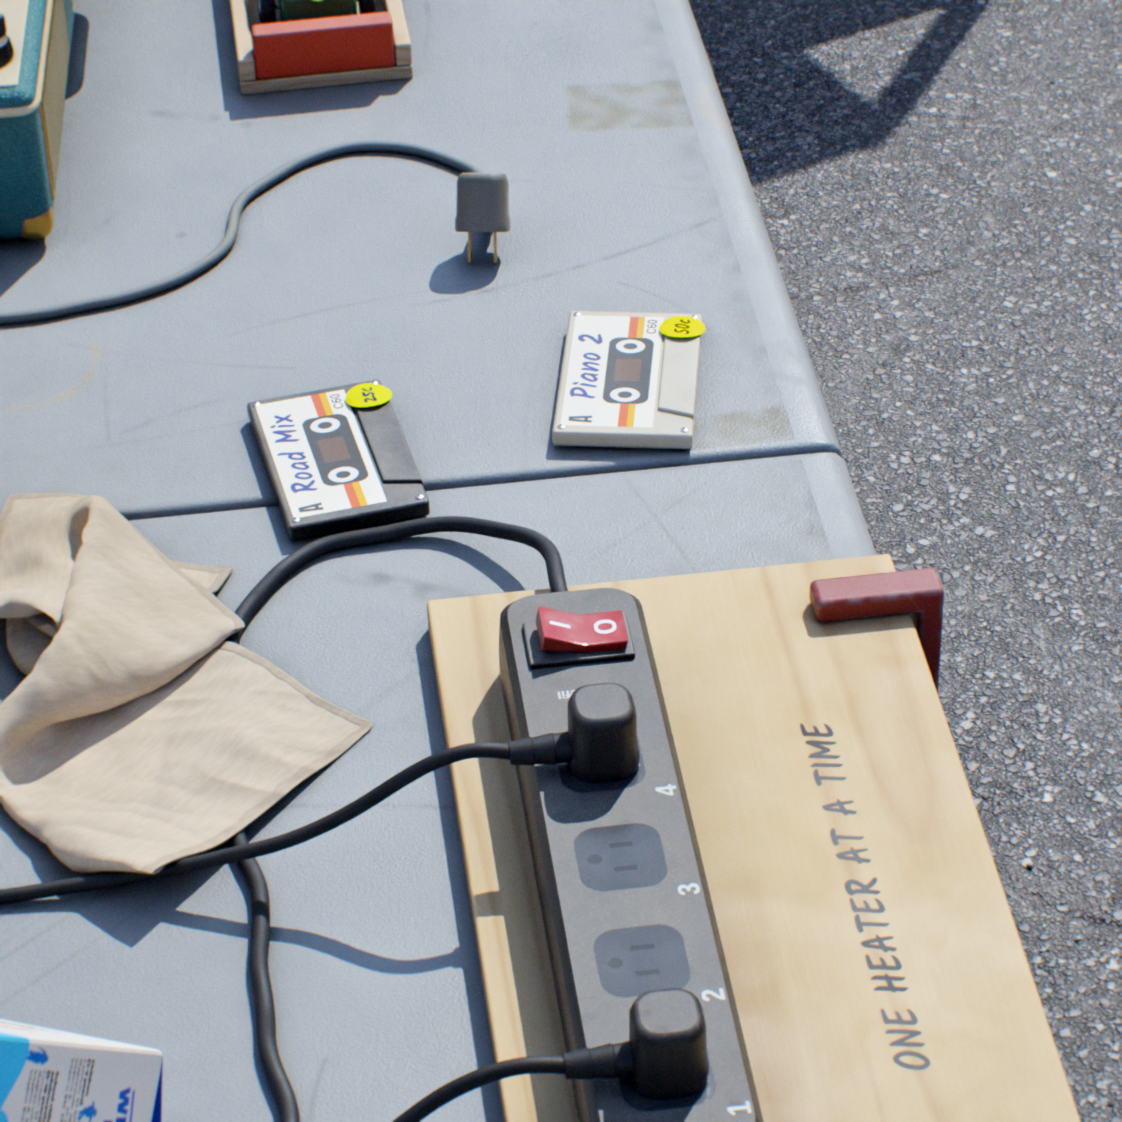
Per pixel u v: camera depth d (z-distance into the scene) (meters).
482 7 1.799
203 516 1.429
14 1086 0.951
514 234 1.608
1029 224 2.984
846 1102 1.125
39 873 1.249
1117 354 2.812
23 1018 1.187
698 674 1.312
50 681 1.287
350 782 1.287
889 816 1.241
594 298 1.560
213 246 1.607
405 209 1.630
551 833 1.186
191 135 1.695
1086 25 3.287
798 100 3.175
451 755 1.203
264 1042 1.165
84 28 1.794
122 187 1.655
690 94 1.715
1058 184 3.039
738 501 1.428
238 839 1.252
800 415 1.479
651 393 1.477
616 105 1.708
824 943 1.187
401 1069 1.163
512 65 1.745
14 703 1.284
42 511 1.423
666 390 1.476
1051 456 2.694
